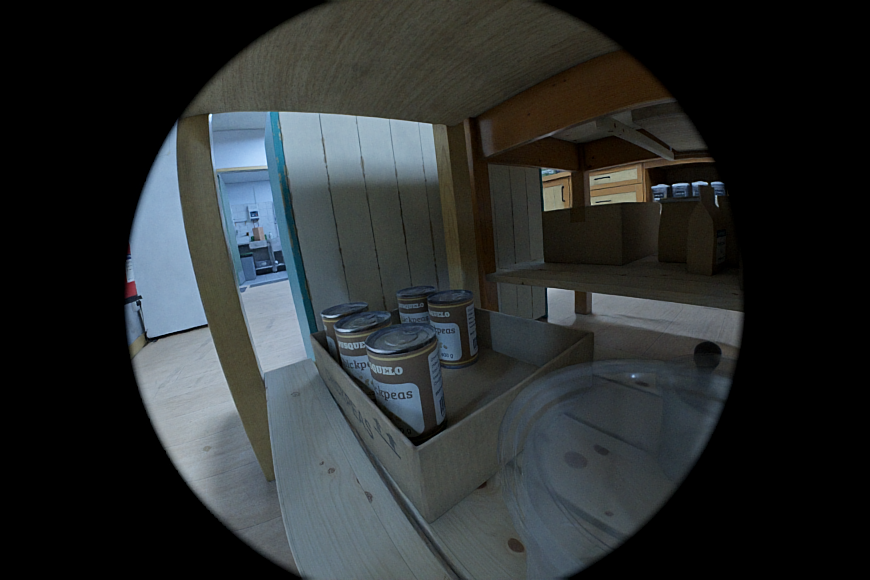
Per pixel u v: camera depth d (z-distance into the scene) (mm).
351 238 699
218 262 416
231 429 671
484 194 776
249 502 440
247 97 365
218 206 406
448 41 322
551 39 320
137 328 1512
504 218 1007
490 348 468
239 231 6988
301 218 626
